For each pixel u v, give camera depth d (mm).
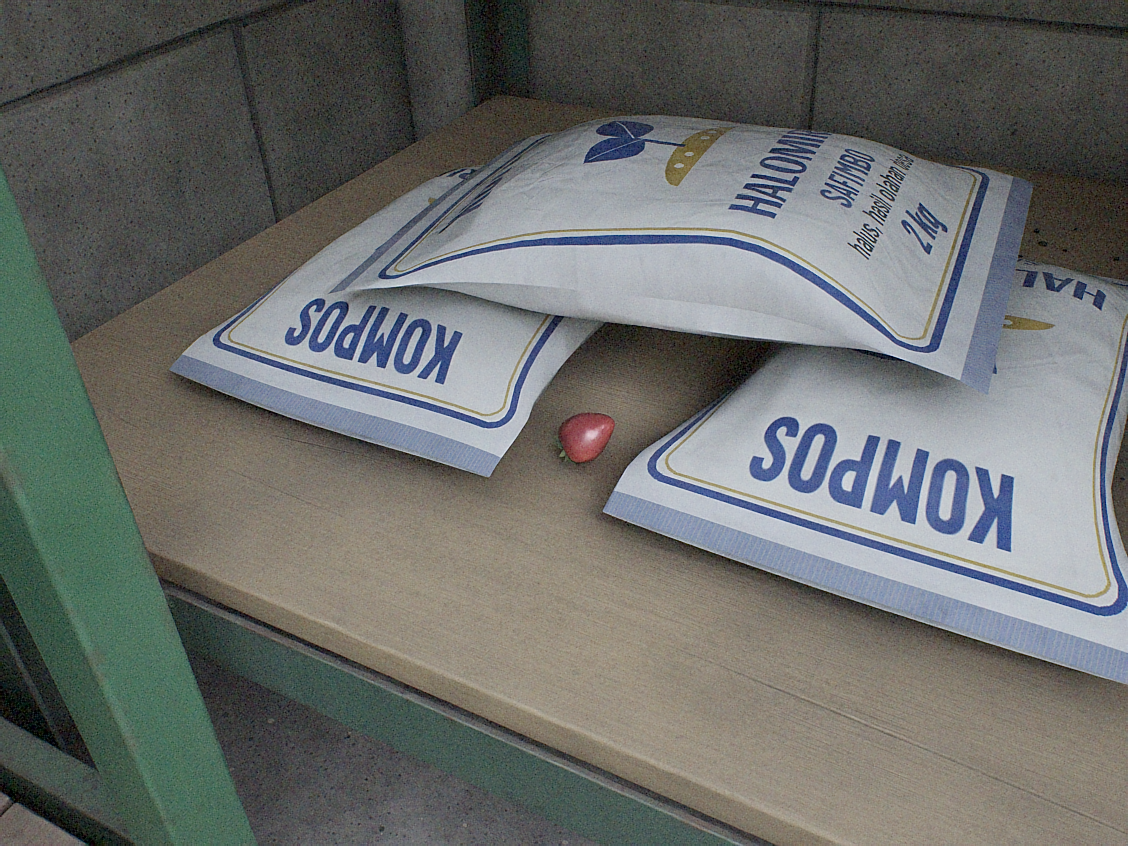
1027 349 458
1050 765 354
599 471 495
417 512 476
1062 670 387
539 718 381
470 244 495
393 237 555
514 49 934
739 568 438
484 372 502
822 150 497
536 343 516
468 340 513
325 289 561
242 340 562
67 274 742
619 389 552
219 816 439
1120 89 724
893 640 402
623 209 467
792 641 404
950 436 425
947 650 397
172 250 820
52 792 519
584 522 466
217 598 456
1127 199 718
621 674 394
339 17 921
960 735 365
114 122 744
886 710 375
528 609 423
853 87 812
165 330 623
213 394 563
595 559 446
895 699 379
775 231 436
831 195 463
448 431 485
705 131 528
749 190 460
